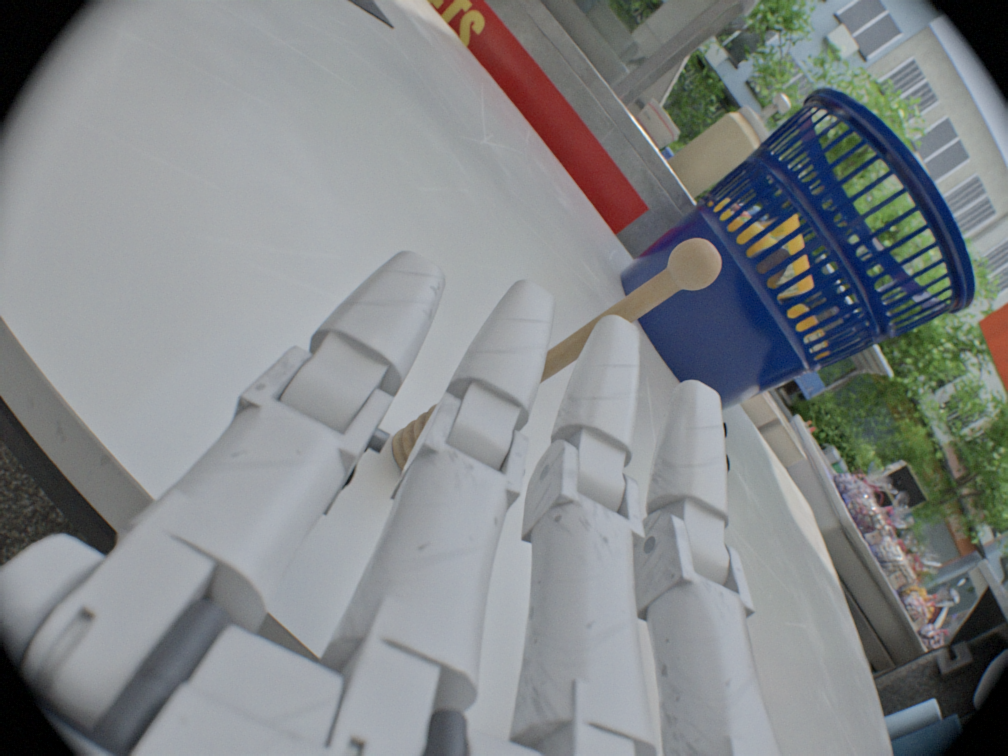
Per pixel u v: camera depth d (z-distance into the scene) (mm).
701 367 539
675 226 581
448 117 423
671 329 538
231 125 182
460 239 295
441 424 65
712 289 510
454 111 450
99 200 121
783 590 438
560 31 799
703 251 113
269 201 177
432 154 339
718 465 86
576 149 877
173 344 119
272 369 56
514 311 85
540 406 257
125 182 130
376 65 355
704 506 81
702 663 57
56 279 102
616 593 57
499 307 87
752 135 886
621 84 817
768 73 10812
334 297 177
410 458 69
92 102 133
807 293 465
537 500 74
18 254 96
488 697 134
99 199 121
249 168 178
